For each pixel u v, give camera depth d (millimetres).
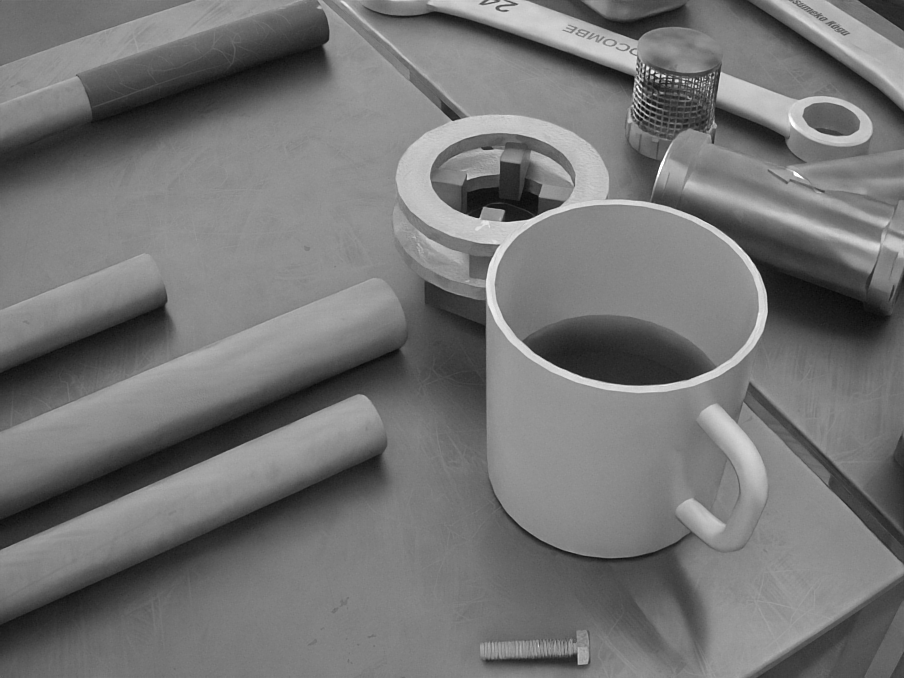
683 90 587
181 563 395
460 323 472
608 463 362
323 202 521
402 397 446
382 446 418
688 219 390
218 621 380
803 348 478
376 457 427
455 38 630
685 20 646
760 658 372
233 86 582
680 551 400
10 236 507
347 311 440
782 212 476
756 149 567
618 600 387
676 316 417
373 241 504
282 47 585
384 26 638
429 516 410
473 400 445
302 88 580
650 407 344
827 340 481
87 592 386
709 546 376
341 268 493
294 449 404
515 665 371
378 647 375
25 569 369
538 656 368
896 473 435
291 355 430
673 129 547
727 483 419
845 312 492
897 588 520
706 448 369
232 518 399
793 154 565
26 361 452
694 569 395
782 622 380
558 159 467
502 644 370
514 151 470
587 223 399
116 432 406
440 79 603
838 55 613
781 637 377
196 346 463
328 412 414
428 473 422
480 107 587
